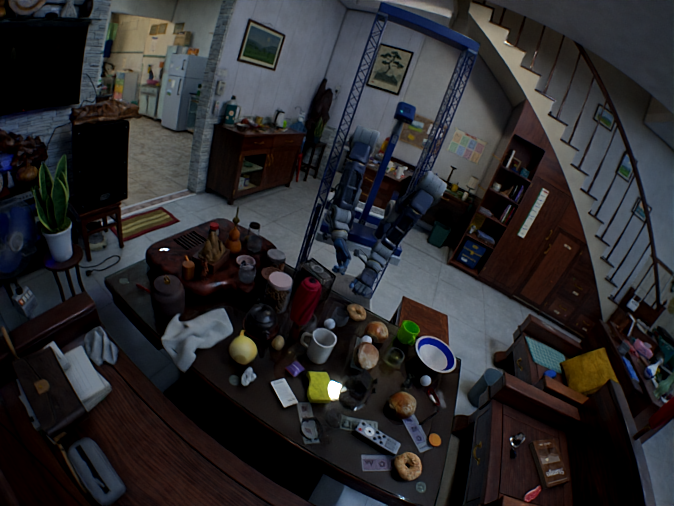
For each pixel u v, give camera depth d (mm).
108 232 1950
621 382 1068
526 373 1509
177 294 867
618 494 483
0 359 496
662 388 824
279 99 3394
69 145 1425
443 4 2542
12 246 683
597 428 852
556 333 1732
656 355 2588
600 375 1188
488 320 2572
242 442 1039
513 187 2855
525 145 2701
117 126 1402
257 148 2864
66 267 980
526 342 1732
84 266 1569
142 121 5198
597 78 1797
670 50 744
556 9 1438
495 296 3066
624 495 451
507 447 964
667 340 2448
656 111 1784
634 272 2795
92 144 1299
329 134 4332
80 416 537
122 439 624
